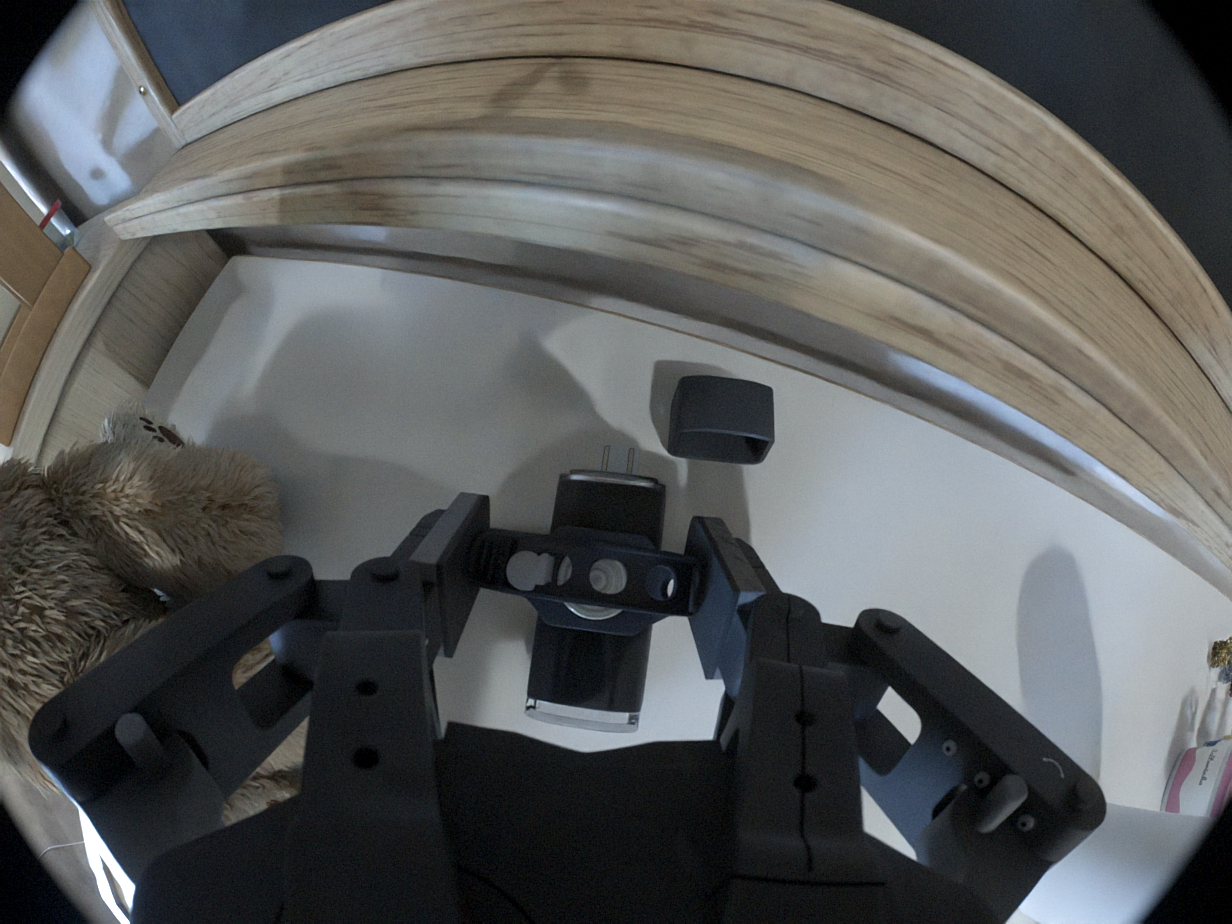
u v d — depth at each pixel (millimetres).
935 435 140
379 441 146
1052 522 124
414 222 67
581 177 50
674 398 133
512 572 83
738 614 74
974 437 168
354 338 163
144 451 85
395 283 173
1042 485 130
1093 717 87
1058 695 97
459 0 60
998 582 118
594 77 70
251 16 56
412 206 63
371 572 61
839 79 59
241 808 61
